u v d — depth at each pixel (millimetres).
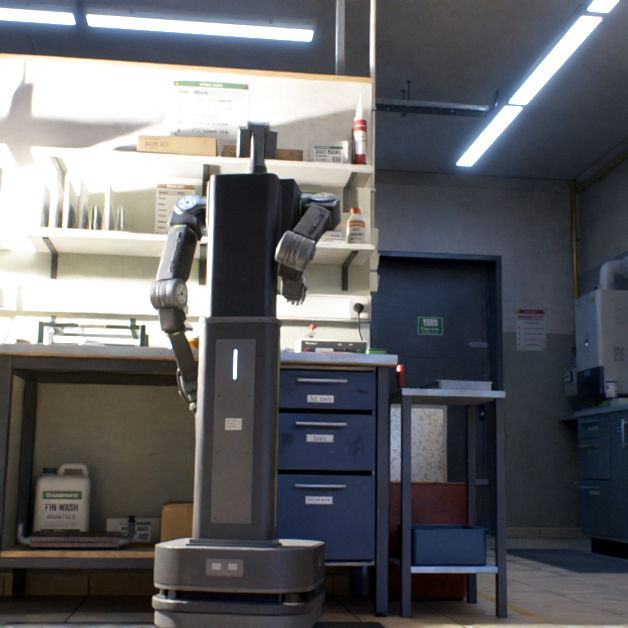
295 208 2941
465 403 3562
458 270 7966
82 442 3655
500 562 3199
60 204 3652
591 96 6162
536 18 5132
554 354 7736
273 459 2690
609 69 5753
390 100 5956
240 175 2825
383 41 5432
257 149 3013
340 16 4111
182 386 2962
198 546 2640
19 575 3486
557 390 7694
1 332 3679
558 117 6529
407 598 3144
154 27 5147
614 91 6077
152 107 3884
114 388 3700
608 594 3871
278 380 2756
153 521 3470
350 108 3987
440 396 3274
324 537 3151
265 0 4984
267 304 2757
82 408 3674
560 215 7920
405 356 7802
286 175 3787
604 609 3418
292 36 5226
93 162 3667
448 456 7727
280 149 3785
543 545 6687
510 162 7473
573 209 7820
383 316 7834
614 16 5095
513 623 3052
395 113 6504
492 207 7857
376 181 7758
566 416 7423
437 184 7817
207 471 2689
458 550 3232
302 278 3005
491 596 3741
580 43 5417
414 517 3597
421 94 6174
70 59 3862
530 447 7597
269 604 2558
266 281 2766
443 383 3311
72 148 3819
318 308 3804
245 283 2773
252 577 2572
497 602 3186
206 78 3930
